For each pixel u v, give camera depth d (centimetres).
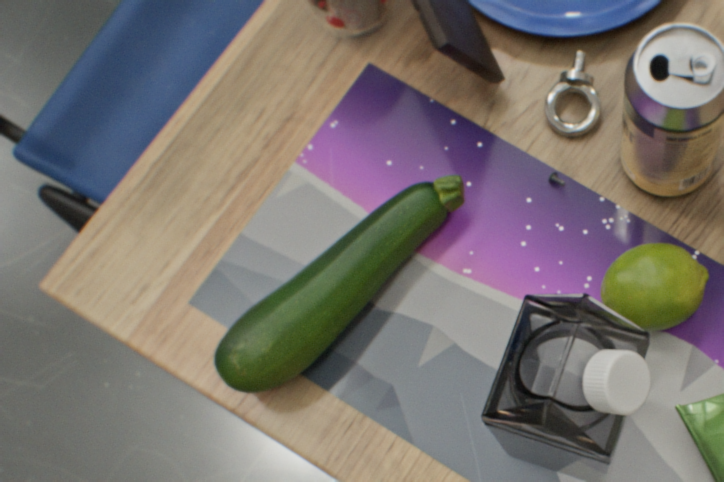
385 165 66.0
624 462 61.1
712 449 58.6
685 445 61.4
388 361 62.7
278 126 66.9
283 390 62.4
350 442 61.5
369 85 67.5
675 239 64.7
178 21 101.3
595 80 67.7
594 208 65.3
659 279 58.1
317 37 68.5
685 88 54.4
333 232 64.9
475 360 62.7
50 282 64.2
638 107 55.3
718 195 65.6
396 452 61.4
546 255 64.4
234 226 65.1
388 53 68.2
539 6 68.0
